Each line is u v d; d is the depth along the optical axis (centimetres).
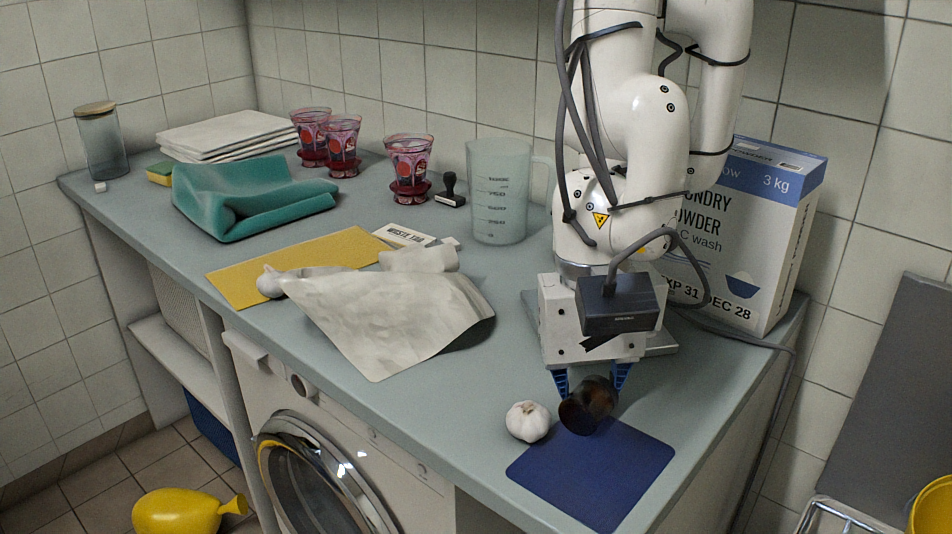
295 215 119.4
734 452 85.8
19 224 144.6
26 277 149.9
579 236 59.3
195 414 189.5
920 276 81.8
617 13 52.4
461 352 83.1
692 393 75.0
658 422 70.7
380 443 90.1
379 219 120.9
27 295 151.4
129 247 168.2
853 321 91.5
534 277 100.6
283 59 168.8
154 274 165.2
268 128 158.7
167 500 147.8
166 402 193.6
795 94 85.4
